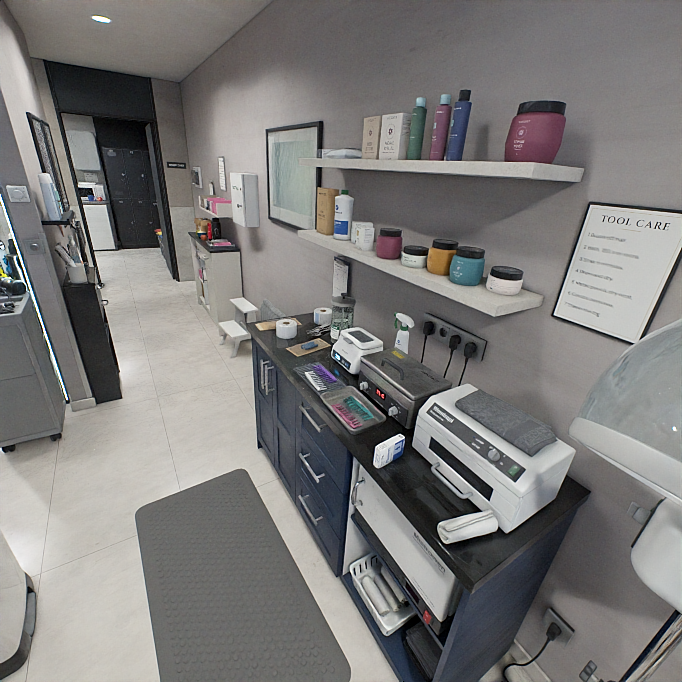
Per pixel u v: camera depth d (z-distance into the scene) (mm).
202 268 3732
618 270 871
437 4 1174
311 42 1839
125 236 7011
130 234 7042
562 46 894
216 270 3504
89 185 6488
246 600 1509
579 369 999
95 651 1329
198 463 2187
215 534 1769
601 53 830
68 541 1698
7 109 1827
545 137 823
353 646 1392
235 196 2972
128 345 3497
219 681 1268
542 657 1287
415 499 954
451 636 901
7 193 1945
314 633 1417
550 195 981
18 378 2011
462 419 980
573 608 1147
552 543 1060
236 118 2989
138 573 1587
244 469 2164
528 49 963
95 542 1702
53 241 2350
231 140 3200
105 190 6955
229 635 1392
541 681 1295
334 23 1651
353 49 1570
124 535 1742
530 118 823
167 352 3418
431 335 1443
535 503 889
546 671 1283
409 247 1267
